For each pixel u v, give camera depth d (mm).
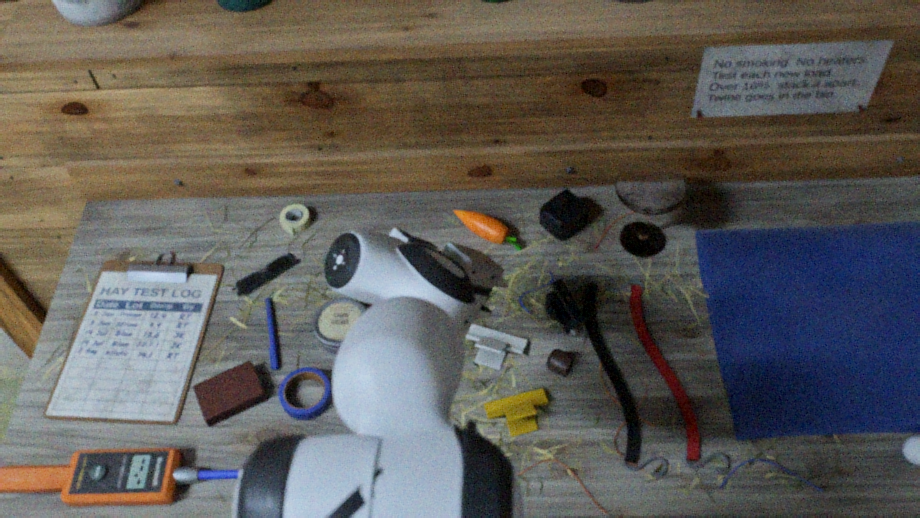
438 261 1011
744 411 1366
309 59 1128
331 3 1168
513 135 1585
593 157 1596
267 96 1513
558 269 1552
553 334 1474
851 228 1547
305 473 635
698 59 1439
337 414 1408
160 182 1661
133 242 1642
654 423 1369
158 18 1169
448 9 1147
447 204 1655
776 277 1505
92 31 1161
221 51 1122
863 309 1465
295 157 1611
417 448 654
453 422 1389
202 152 1628
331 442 661
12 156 1641
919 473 1299
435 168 1623
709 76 1464
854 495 1285
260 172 1636
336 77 1477
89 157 1641
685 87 1489
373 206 1662
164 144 1611
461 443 659
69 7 1141
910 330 1437
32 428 1424
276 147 1615
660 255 1558
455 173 1634
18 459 1392
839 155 1587
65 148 1622
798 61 1434
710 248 1527
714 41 1099
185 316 1530
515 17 1130
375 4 1162
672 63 1446
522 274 1549
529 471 1334
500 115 1545
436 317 764
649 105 1523
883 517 1277
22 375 2489
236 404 1401
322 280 1567
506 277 1547
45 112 1548
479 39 1108
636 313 1481
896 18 1089
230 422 1410
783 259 1515
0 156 1641
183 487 1349
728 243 1529
